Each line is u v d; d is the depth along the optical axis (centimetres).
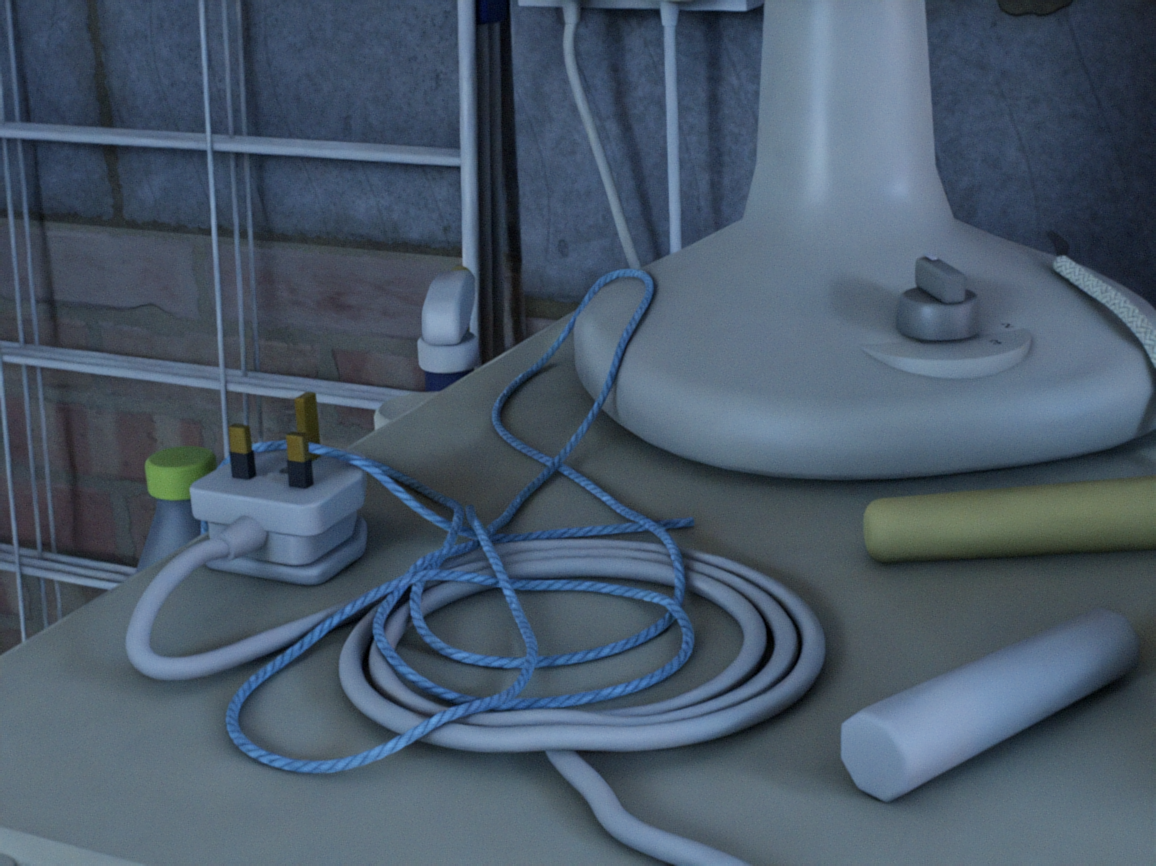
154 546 93.3
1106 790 46.0
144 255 149.3
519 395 76.6
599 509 64.6
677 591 56.6
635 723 48.3
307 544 58.9
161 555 93.0
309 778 47.9
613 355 71.4
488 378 78.9
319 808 46.5
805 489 65.6
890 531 58.4
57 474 161.2
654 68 113.8
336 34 135.0
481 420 73.8
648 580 58.5
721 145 113.5
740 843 44.4
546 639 55.1
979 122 106.2
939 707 46.0
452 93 132.4
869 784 45.9
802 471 64.9
